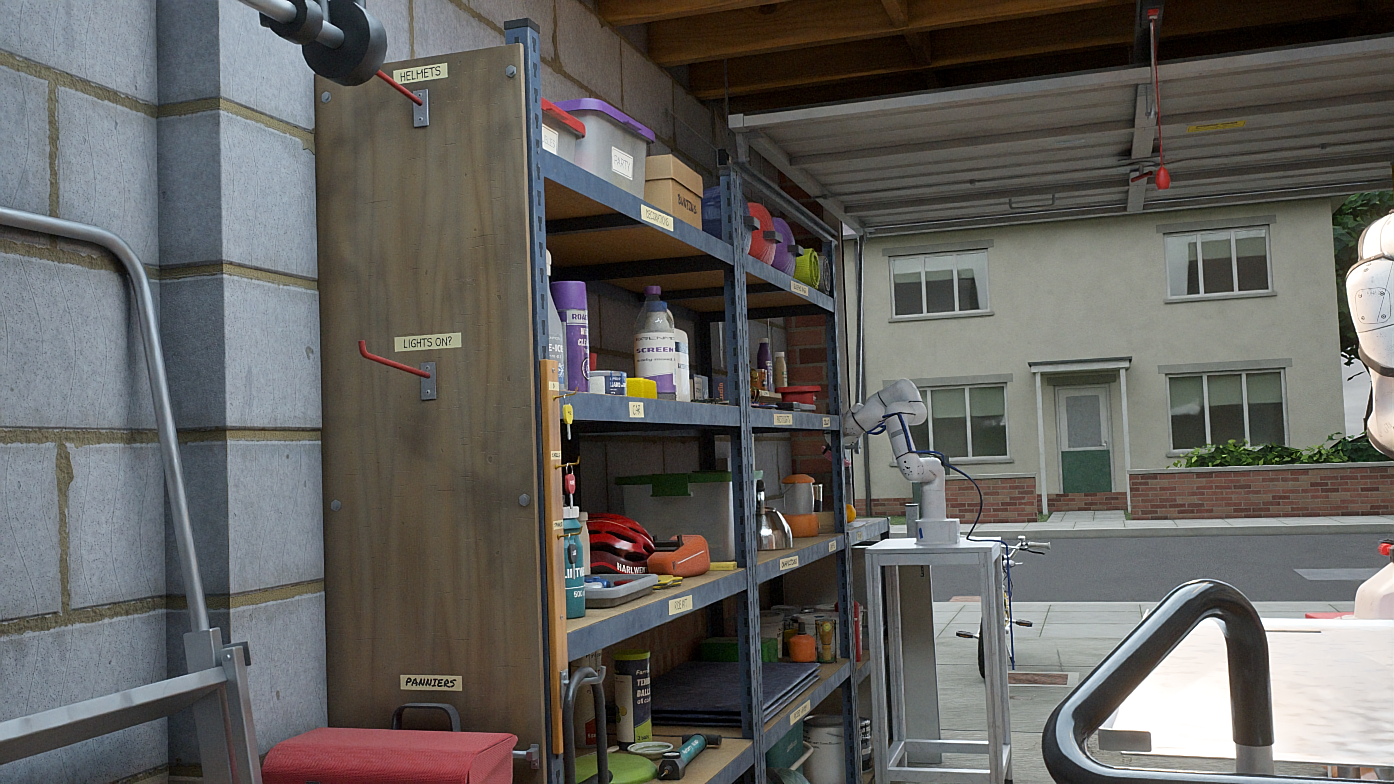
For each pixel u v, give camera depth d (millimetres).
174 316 1745
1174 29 3783
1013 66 4316
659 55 3854
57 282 1583
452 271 1869
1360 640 1496
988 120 3799
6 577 1487
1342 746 997
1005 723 4331
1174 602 909
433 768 1641
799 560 3311
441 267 1875
